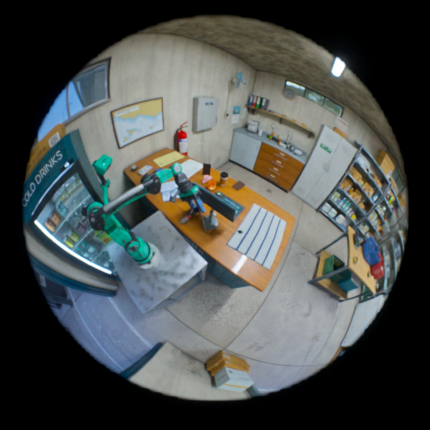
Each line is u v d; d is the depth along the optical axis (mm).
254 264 624
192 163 1173
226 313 1086
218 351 712
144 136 1048
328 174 1668
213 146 2212
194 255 598
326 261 1283
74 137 248
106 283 833
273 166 2329
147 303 399
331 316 768
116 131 739
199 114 1345
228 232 741
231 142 2631
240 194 957
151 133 1095
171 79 750
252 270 601
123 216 1388
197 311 1078
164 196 861
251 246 690
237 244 692
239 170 2853
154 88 716
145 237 621
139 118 852
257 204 909
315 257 1577
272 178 2518
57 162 171
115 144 825
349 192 1543
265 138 2248
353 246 783
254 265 620
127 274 467
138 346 545
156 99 832
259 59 778
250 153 2496
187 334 854
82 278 496
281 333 831
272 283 1344
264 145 2167
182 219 751
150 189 315
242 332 909
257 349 705
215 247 674
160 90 784
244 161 2729
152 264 495
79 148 345
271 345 719
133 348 486
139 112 802
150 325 836
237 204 872
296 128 1898
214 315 1062
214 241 696
